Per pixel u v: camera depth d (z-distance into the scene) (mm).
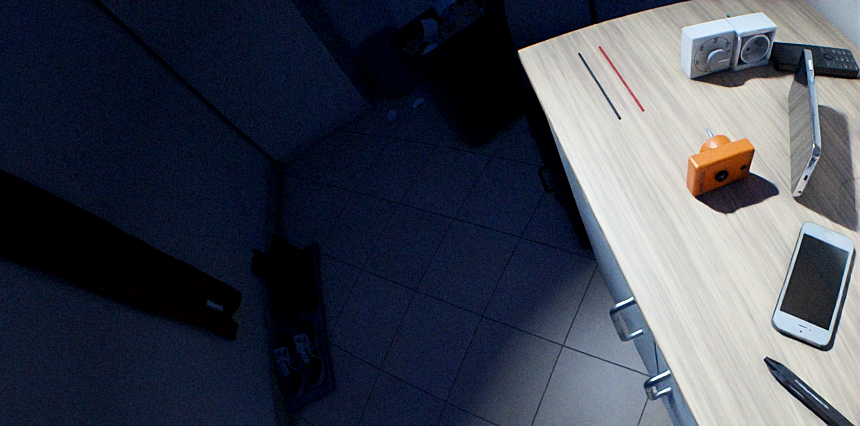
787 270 373
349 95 1373
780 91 446
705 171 360
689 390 345
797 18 498
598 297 1269
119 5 420
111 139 499
